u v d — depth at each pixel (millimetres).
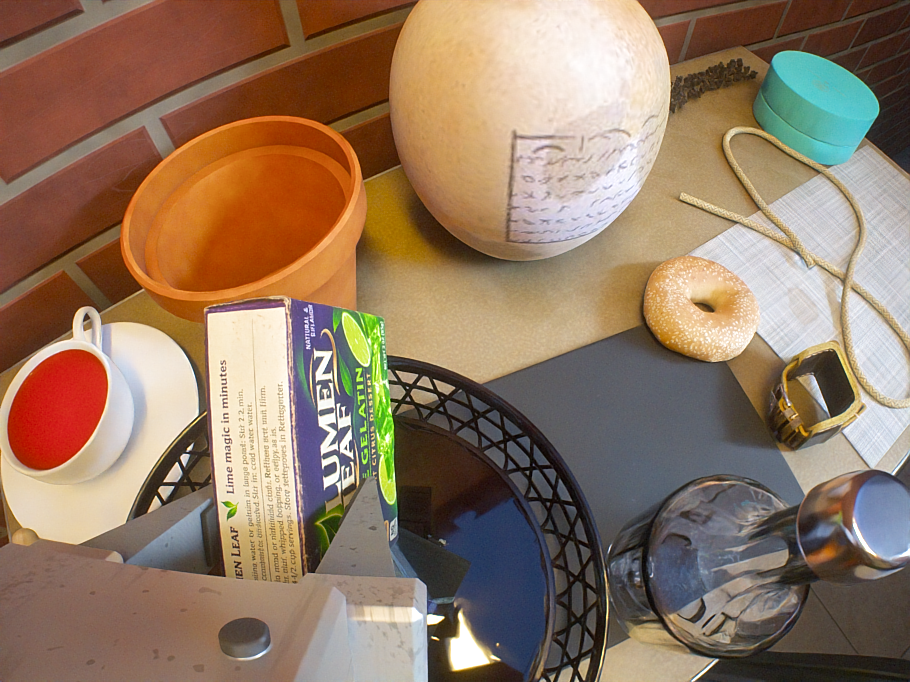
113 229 340
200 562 119
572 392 325
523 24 213
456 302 364
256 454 124
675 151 441
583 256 382
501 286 370
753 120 469
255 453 124
